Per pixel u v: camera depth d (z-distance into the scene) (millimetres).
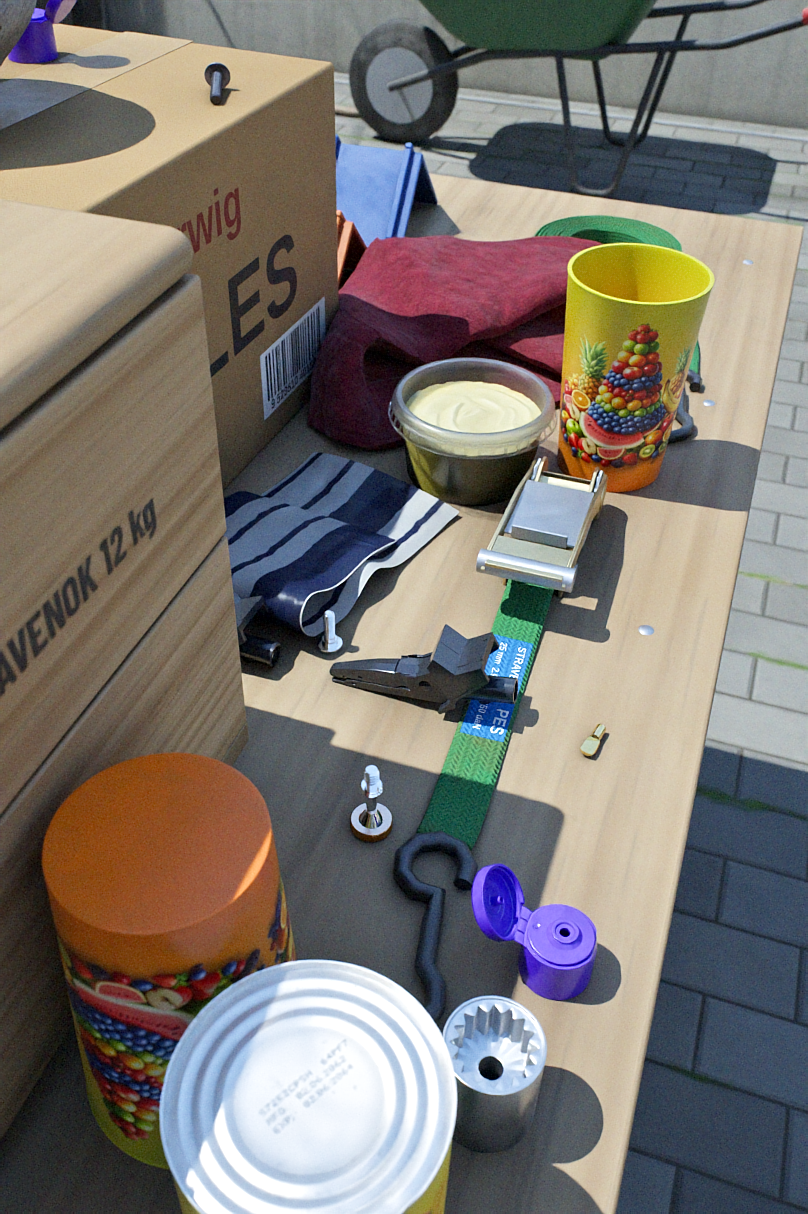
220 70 600
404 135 3392
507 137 3492
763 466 2091
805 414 2239
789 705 1611
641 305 587
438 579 607
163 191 525
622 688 546
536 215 1007
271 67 642
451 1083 291
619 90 3713
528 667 553
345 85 3875
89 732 346
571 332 627
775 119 3611
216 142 557
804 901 1357
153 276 319
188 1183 271
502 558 558
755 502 2000
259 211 616
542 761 509
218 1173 272
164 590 372
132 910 298
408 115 3346
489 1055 375
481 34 2980
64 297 296
